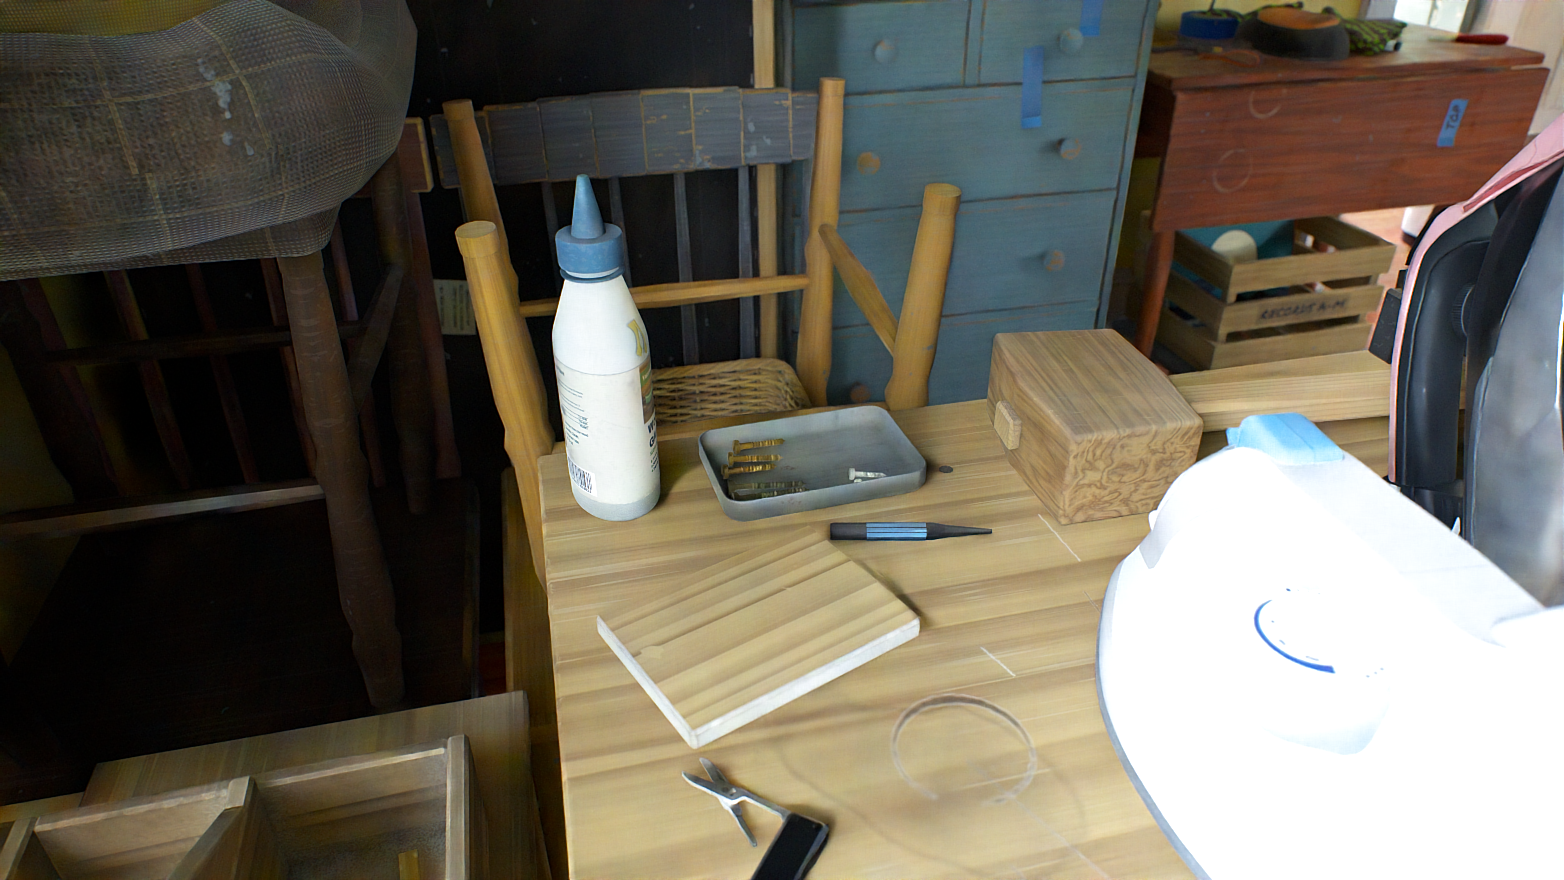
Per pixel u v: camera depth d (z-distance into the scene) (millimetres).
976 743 461
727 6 1259
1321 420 657
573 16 1222
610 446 574
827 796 437
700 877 404
